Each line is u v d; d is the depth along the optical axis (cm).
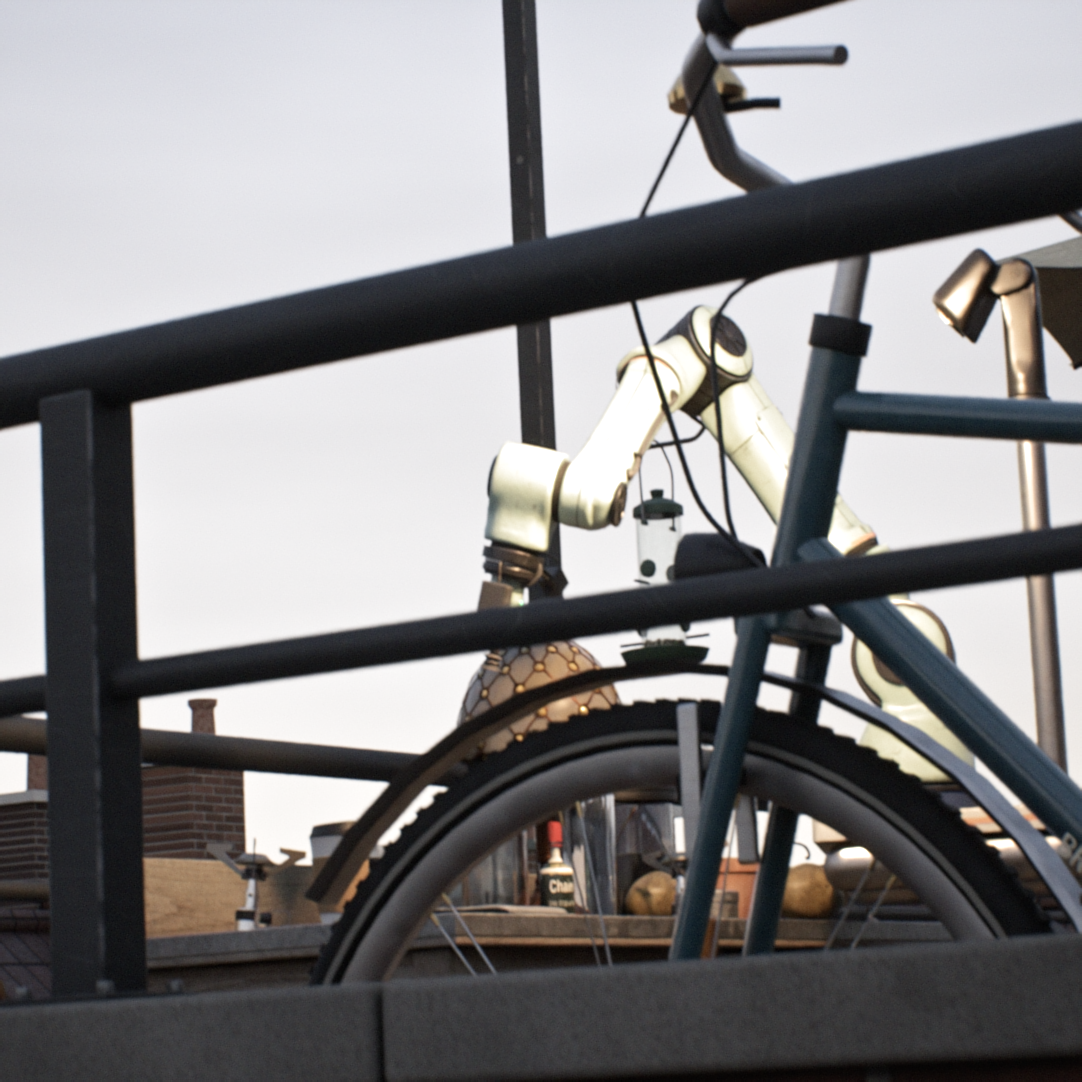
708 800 209.3
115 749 178.4
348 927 229.5
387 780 425.3
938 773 364.3
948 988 141.3
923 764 364.1
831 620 215.2
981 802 202.1
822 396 212.2
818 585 153.8
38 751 367.4
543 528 348.4
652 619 159.2
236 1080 163.0
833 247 155.1
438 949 313.7
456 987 156.0
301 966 324.0
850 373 212.4
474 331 167.6
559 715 356.2
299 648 171.1
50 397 181.9
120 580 180.5
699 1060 148.0
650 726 217.0
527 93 474.5
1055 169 148.0
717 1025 147.6
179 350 176.7
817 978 145.0
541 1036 153.0
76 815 177.5
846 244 154.7
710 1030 147.8
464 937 312.0
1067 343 646.3
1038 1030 138.7
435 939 312.1
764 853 217.3
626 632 160.7
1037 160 148.5
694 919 209.0
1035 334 347.8
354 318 170.2
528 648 361.7
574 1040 151.9
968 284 347.7
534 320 165.7
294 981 324.3
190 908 355.2
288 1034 161.5
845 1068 146.5
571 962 332.4
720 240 157.9
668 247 159.5
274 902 368.1
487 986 155.0
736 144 207.4
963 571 149.7
